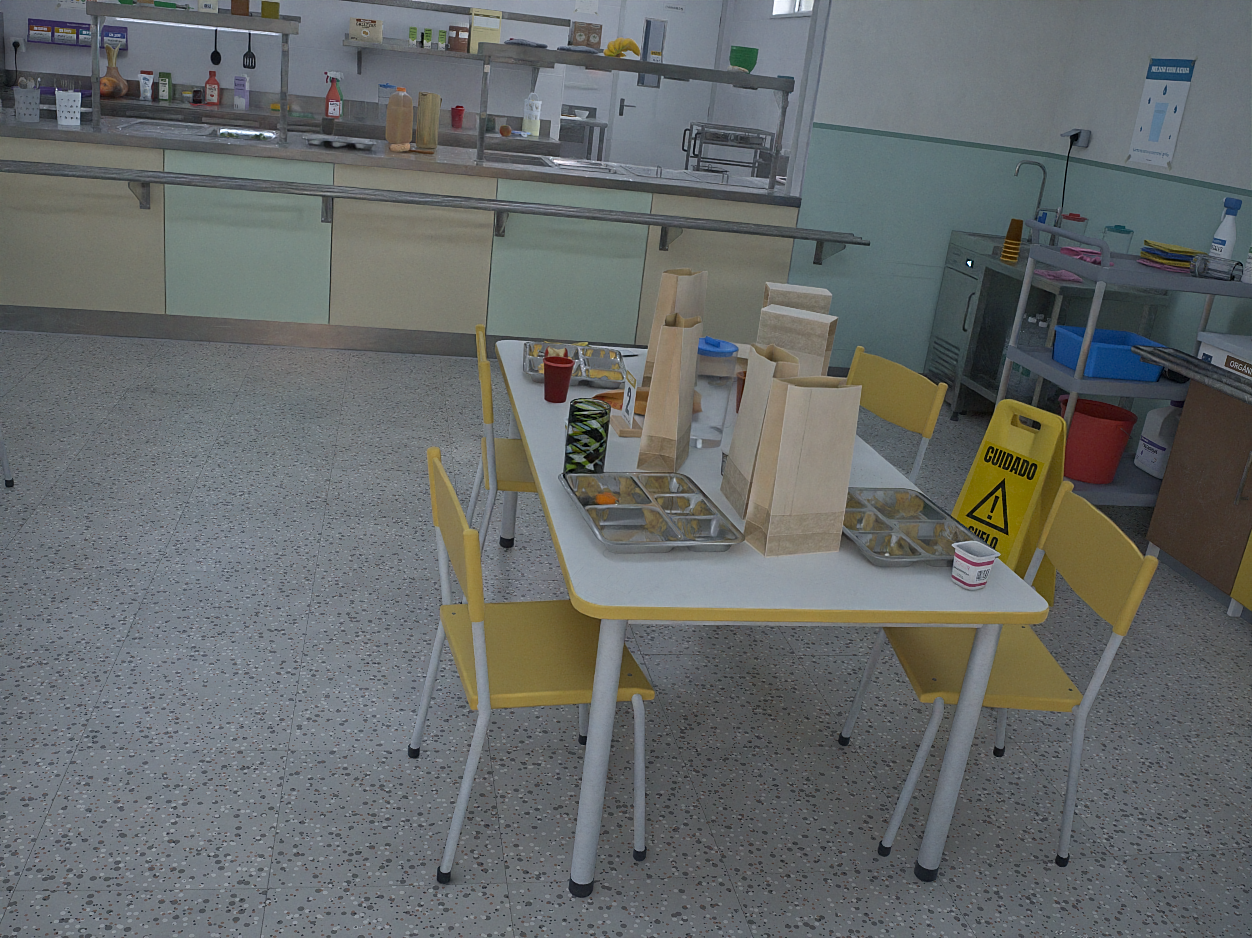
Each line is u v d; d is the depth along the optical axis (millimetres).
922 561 1950
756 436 1992
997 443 3166
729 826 2141
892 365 3128
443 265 4987
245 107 6608
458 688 2497
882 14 4948
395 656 2595
